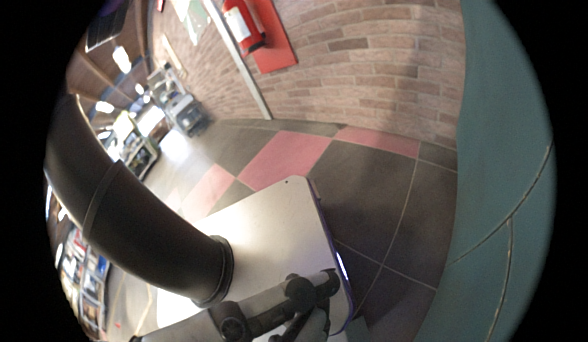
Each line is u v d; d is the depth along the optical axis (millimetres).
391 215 532
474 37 118
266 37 742
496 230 104
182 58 1525
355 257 497
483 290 79
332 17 488
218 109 2128
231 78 1321
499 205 107
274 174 921
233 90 1473
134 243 140
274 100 1225
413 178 576
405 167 624
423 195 515
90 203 73
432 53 350
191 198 1161
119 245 115
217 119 2468
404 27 348
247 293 275
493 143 145
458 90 363
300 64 813
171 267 196
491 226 120
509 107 68
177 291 210
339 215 619
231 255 341
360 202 617
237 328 71
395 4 292
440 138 580
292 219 352
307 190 387
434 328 153
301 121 1195
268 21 637
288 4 515
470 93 264
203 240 297
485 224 143
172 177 1760
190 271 231
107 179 108
